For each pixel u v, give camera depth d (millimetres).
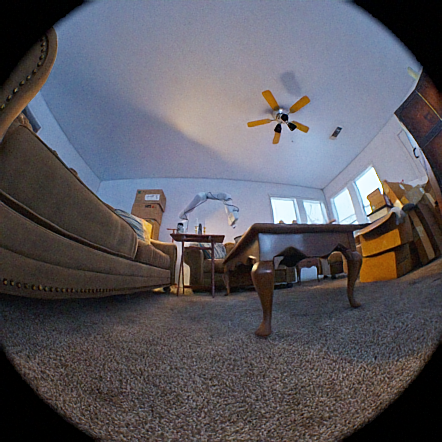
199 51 1105
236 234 3215
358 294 625
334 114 1720
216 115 2077
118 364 172
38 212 201
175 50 1054
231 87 1618
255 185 3707
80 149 2282
